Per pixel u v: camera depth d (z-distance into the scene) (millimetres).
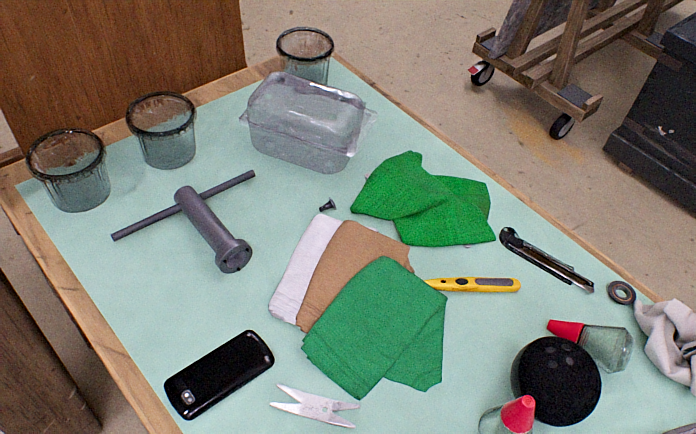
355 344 702
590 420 684
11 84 970
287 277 761
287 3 2526
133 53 1084
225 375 669
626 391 711
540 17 1965
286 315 729
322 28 2424
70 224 805
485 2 2667
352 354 697
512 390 674
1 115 1939
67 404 1153
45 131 1058
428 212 843
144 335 708
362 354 699
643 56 2484
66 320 1481
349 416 664
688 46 1647
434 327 734
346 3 2565
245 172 865
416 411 674
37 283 1542
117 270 764
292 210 854
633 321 777
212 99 1001
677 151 1833
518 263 825
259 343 698
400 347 711
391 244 798
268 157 920
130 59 1087
